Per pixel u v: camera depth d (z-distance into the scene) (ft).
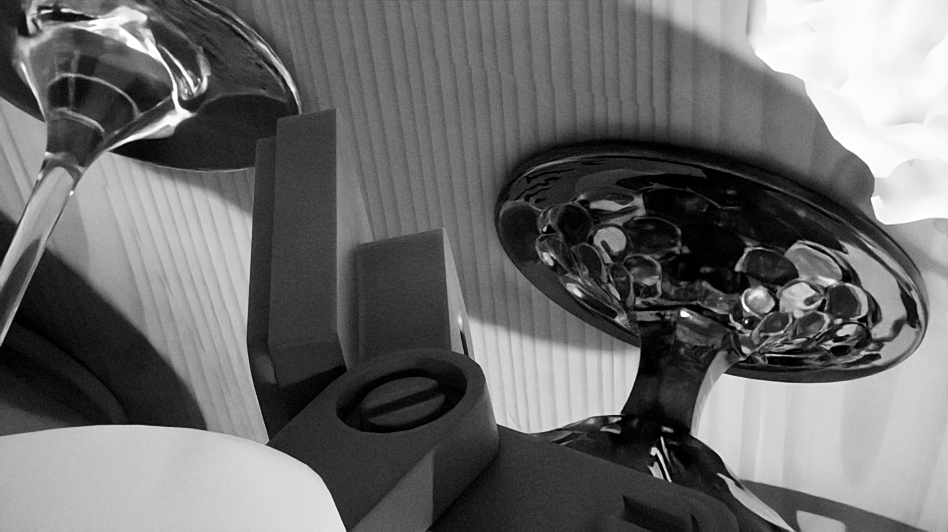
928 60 1.091
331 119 0.743
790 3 1.075
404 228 1.754
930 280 1.596
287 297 0.662
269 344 0.644
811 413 1.802
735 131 1.518
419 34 1.535
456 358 0.638
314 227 0.691
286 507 0.525
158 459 0.538
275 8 1.560
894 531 1.927
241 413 2.125
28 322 2.099
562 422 1.944
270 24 1.578
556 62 1.514
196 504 0.524
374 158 1.682
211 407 2.134
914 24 1.086
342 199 0.717
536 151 1.610
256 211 0.713
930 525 1.898
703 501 0.601
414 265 0.718
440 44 1.537
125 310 2.018
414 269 0.716
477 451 0.622
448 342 0.681
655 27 1.451
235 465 0.533
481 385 0.626
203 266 1.905
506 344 1.859
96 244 1.930
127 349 2.084
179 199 1.822
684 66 1.476
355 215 0.744
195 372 2.081
